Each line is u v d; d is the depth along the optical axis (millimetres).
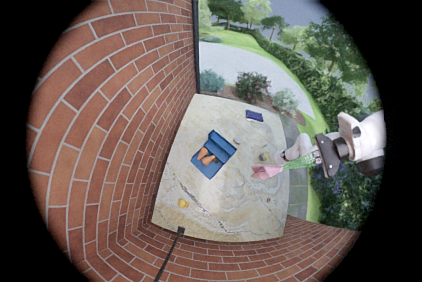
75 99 87
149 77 388
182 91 893
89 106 143
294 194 1290
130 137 385
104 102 197
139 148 471
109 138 257
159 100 562
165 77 531
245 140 819
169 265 211
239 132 854
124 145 350
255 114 928
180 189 634
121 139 326
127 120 342
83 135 140
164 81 539
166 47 388
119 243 201
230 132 851
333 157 90
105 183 237
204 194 624
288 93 1713
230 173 693
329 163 98
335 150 87
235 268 229
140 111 416
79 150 128
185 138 815
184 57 659
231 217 544
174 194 615
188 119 906
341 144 70
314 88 3509
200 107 980
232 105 1011
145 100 428
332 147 95
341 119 64
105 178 239
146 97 428
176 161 726
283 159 637
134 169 441
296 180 1420
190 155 751
